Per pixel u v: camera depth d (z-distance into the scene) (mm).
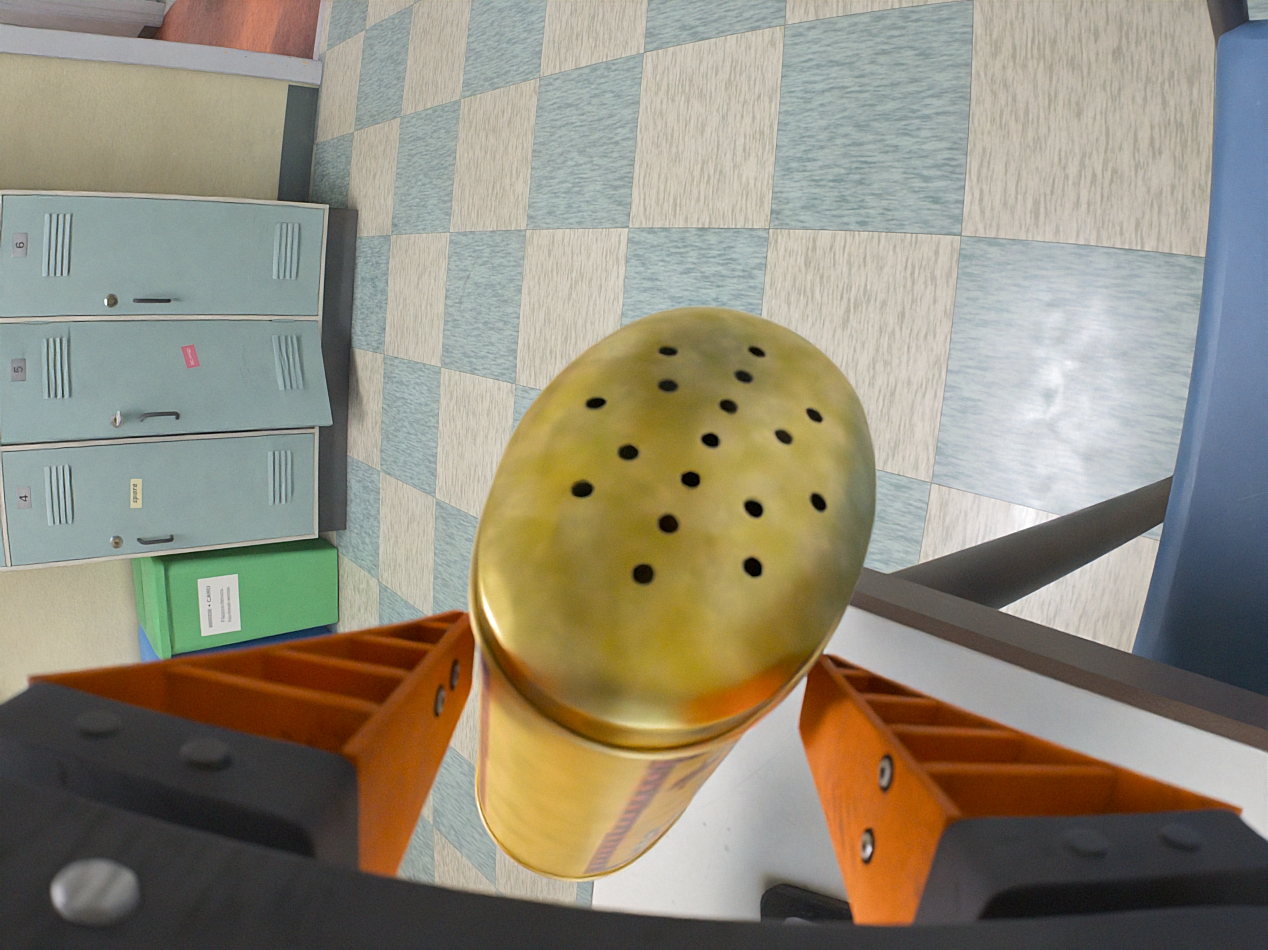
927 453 1028
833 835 107
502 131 1677
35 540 1779
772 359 141
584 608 110
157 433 1839
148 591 2114
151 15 4626
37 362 1676
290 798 64
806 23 1101
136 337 1853
